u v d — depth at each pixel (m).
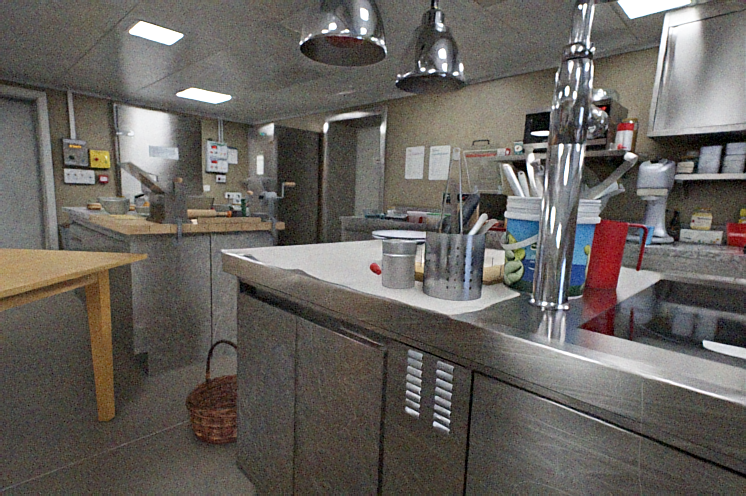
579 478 0.604
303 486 1.144
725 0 2.109
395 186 4.291
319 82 3.896
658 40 2.623
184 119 5.498
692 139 2.418
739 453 0.447
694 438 0.472
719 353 0.589
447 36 1.446
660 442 0.534
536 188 0.972
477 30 2.570
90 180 4.889
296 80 3.864
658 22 2.403
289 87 4.133
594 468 0.588
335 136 5.081
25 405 2.020
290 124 5.581
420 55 1.424
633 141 2.509
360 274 1.038
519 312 0.752
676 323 0.729
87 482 1.517
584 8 0.717
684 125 2.249
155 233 2.191
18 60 3.740
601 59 2.855
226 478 1.551
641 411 0.506
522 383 0.659
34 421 1.889
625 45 2.737
